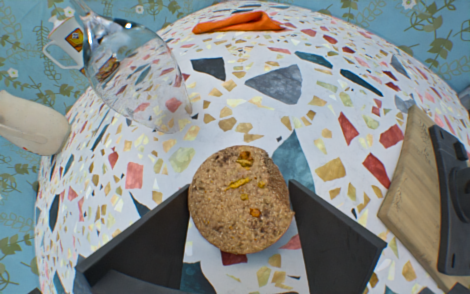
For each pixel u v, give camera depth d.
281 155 0.121
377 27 0.189
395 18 0.139
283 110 0.140
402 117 0.113
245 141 0.132
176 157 0.136
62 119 0.200
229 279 0.084
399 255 0.061
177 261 0.053
